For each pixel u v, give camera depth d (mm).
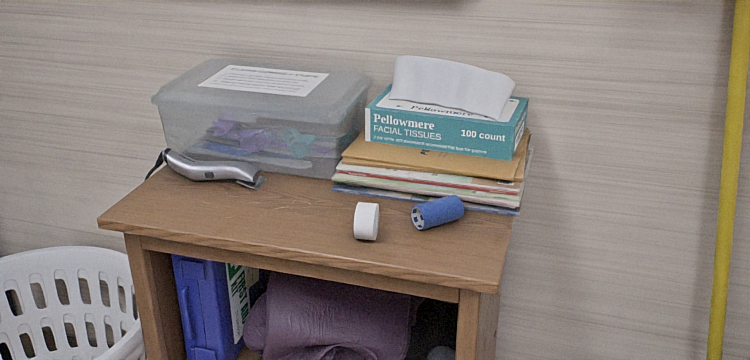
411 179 985
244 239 905
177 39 1264
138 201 1002
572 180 1155
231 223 942
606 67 1058
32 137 1480
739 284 1148
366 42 1156
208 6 1216
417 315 1217
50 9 1319
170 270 1097
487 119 999
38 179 1530
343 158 1041
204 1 1214
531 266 1252
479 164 991
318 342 1014
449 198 923
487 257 858
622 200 1144
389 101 1072
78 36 1328
